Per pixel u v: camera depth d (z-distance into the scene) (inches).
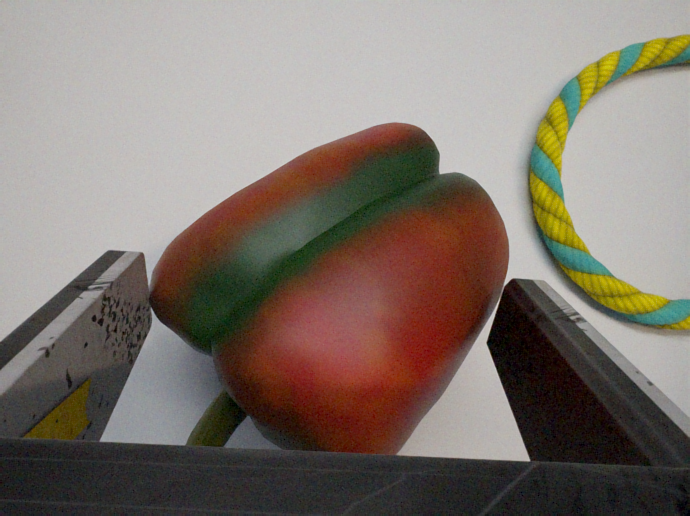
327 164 4.12
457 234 3.83
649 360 6.30
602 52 7.48
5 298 5.97
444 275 3.66
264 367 3.20
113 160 6.52
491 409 6.01
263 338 3.26
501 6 7.57
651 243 6.72
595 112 7.19
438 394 3.87
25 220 6.24
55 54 6.87
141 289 3.88
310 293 3.38
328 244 3.64
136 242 6.26
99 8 7.10
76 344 2.83
